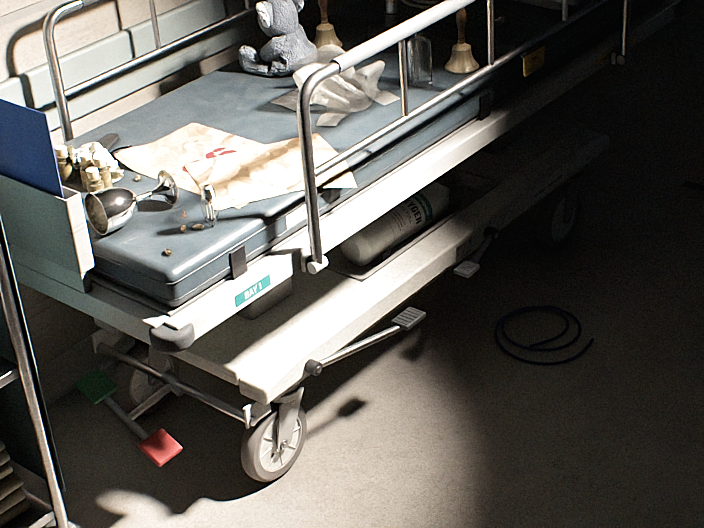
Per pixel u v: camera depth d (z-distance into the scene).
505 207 3.289
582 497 2.809
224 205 2.525
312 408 3.152
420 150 2.847
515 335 3.364
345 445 3.020
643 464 2.889
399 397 3.166
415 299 3.548
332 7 3.703
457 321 3.439
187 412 3.173
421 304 3.524
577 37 3.260
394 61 3.118
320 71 2.384
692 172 4.082
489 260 3.701
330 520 2.801
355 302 2.938
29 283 2.572
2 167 2.424
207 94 3.020
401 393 3.180
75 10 2.973
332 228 2.612
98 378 2.841
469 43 3.225
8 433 2.629
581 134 3.637
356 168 2.673
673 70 4.793
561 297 3.506
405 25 2.550
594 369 3.211
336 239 2.633
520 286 3.569
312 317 2.907
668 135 4.323
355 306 2.924
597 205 3.938
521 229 3.843
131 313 2.378
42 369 3.214
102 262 2.441
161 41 3.181
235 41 3.390
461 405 3.122
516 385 3.176
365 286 2.995
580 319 3.408
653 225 3.810
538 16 3.315
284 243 2.566
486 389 3.170
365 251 3.074
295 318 2.905
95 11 3.020
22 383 2.423
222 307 2.408
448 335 3.385
